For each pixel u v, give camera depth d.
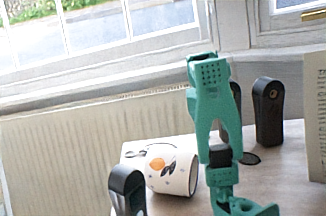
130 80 1.318
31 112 1.524
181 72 1.237
